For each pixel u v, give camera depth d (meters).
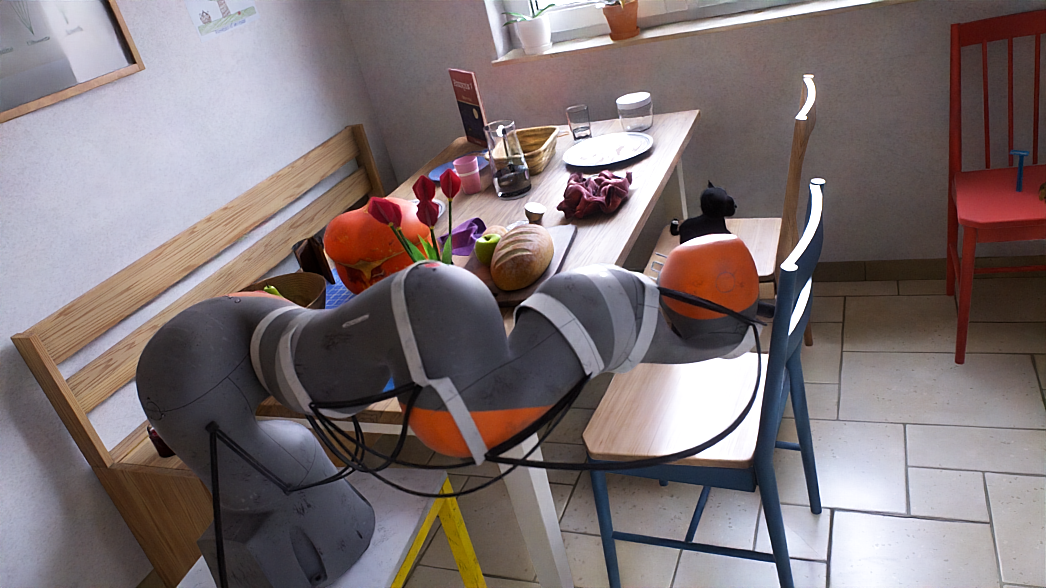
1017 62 2.311
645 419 1.675
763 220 2.384
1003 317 2.450
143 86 2.198
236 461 1.084
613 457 1.606
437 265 0.872
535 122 2.969
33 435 1.900
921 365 2.338
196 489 1.888
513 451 1.433
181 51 2.319
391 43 3.015
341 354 0.903
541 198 2.155
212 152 2.421
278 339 0.961
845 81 2.506
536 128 2.497
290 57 2.748
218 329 1.054
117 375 2.056
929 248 2.681
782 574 1.596
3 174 1.844
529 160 2.291
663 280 1.070
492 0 2.855
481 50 2.897
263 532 1.124
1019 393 2.142
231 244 2.486
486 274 1.761
